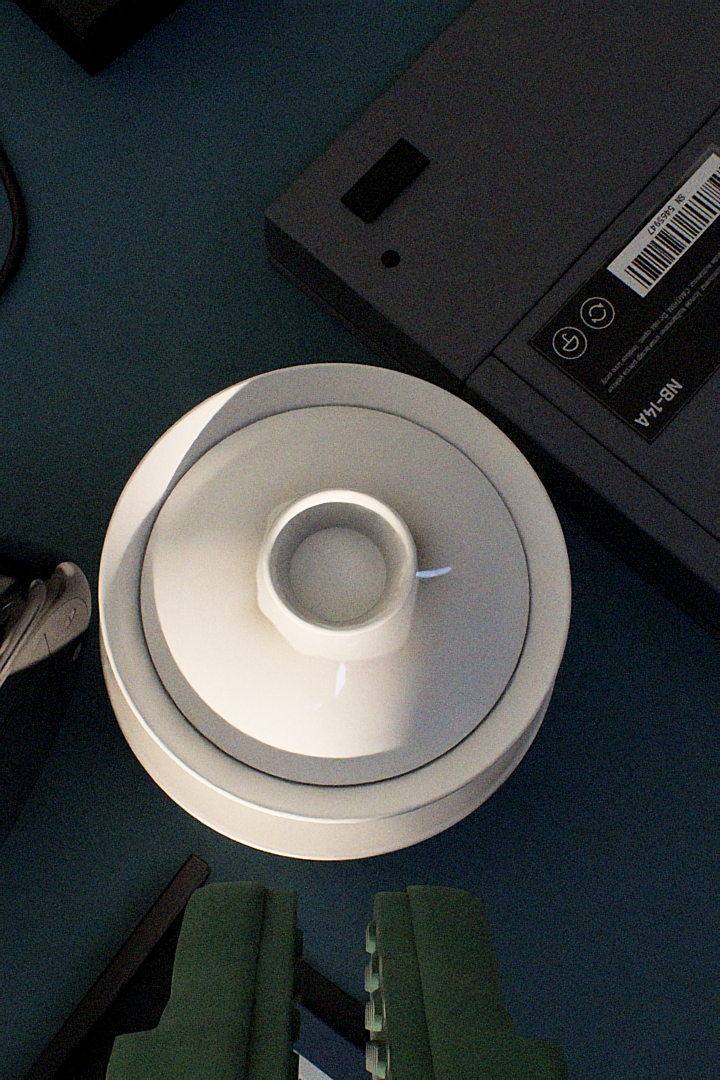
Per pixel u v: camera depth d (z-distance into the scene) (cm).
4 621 29.8
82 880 36.8
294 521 30.4
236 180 41.8
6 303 40.6
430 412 33.4
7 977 36.2
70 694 36.4
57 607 31.6
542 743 38.2
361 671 30.9
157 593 32.0
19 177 41.5
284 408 33.5
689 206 38.8
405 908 15.0
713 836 37.8
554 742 38.2
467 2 43.5
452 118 39.2
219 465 32.6
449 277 38.0
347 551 31.2
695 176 39.0
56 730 36.5
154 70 42.5
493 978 13.8
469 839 37.5
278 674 30.9
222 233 41.4
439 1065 11.8
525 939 36.9
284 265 40.5
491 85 39.5
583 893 37.3
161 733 31.0
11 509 39.1
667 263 38.4
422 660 31.1
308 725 30.9
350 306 39.0
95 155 41.8
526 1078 11.7
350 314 39.4
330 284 38.8
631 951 37.0
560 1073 11.8
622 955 36.9
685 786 38.0
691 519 36.8
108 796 37.4
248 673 31.0
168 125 42.1
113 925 36.6
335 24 43.1
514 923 37.0
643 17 40.2
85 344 40.4
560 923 37.1
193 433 32.9
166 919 34.9
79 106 42.1
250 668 31.0
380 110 39.1
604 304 38.0
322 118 42.4
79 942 36.5
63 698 35.8
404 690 31.0
